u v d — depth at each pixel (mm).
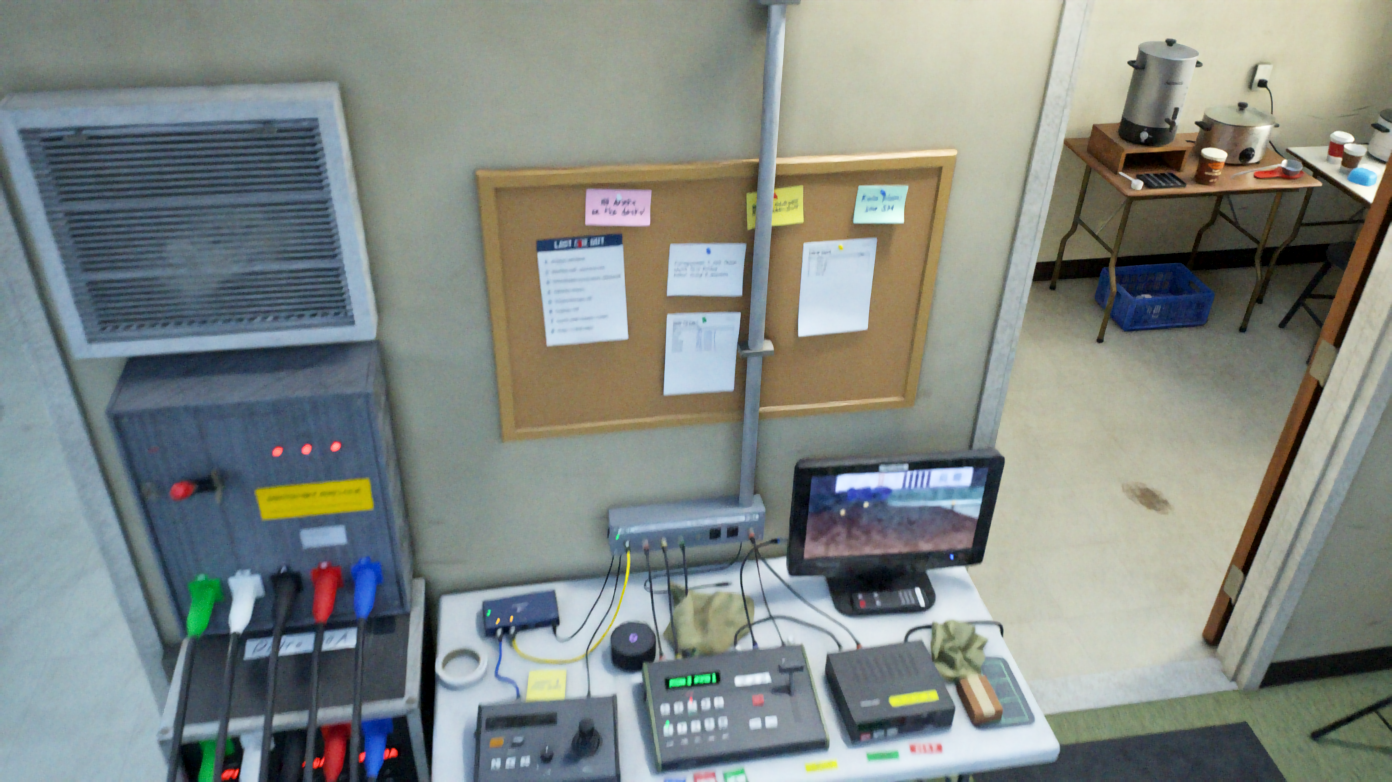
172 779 1873
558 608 2452
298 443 2011
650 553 2547
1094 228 5232
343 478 2072
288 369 2018
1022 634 3427
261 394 1951
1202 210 5288
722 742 2129
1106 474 4103
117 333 1943
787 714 2181
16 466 3949
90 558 3579
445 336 2130
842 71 1978
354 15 1776
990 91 2053
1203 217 5312
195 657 2235
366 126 1878
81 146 1774
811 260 2171
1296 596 3059
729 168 2023
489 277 2058
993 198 2183
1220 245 5424
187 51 1761
